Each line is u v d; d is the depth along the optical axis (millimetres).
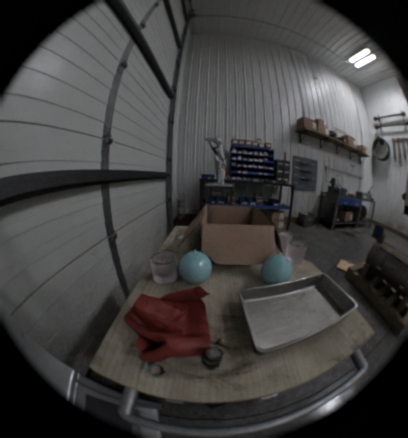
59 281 346
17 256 148
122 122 803
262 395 65
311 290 262
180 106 2691
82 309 434
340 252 1657
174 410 176
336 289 215
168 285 311
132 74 706
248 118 2814
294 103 2639
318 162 2957
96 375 231
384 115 1433
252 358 135
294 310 217
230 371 116
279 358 124
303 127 2425
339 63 1536
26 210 217
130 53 544
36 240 261
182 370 116
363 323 106
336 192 2558
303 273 340
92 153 584
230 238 384
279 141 2911
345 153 2843
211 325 208
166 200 2108
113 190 836
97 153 625
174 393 74
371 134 2485
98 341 446
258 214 561
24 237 199
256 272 369
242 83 2586
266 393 67
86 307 472
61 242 401
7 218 120
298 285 271
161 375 102
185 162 3074
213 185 1815
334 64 1743
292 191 2533
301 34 1214
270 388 74
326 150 2882
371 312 460
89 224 608
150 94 1115
